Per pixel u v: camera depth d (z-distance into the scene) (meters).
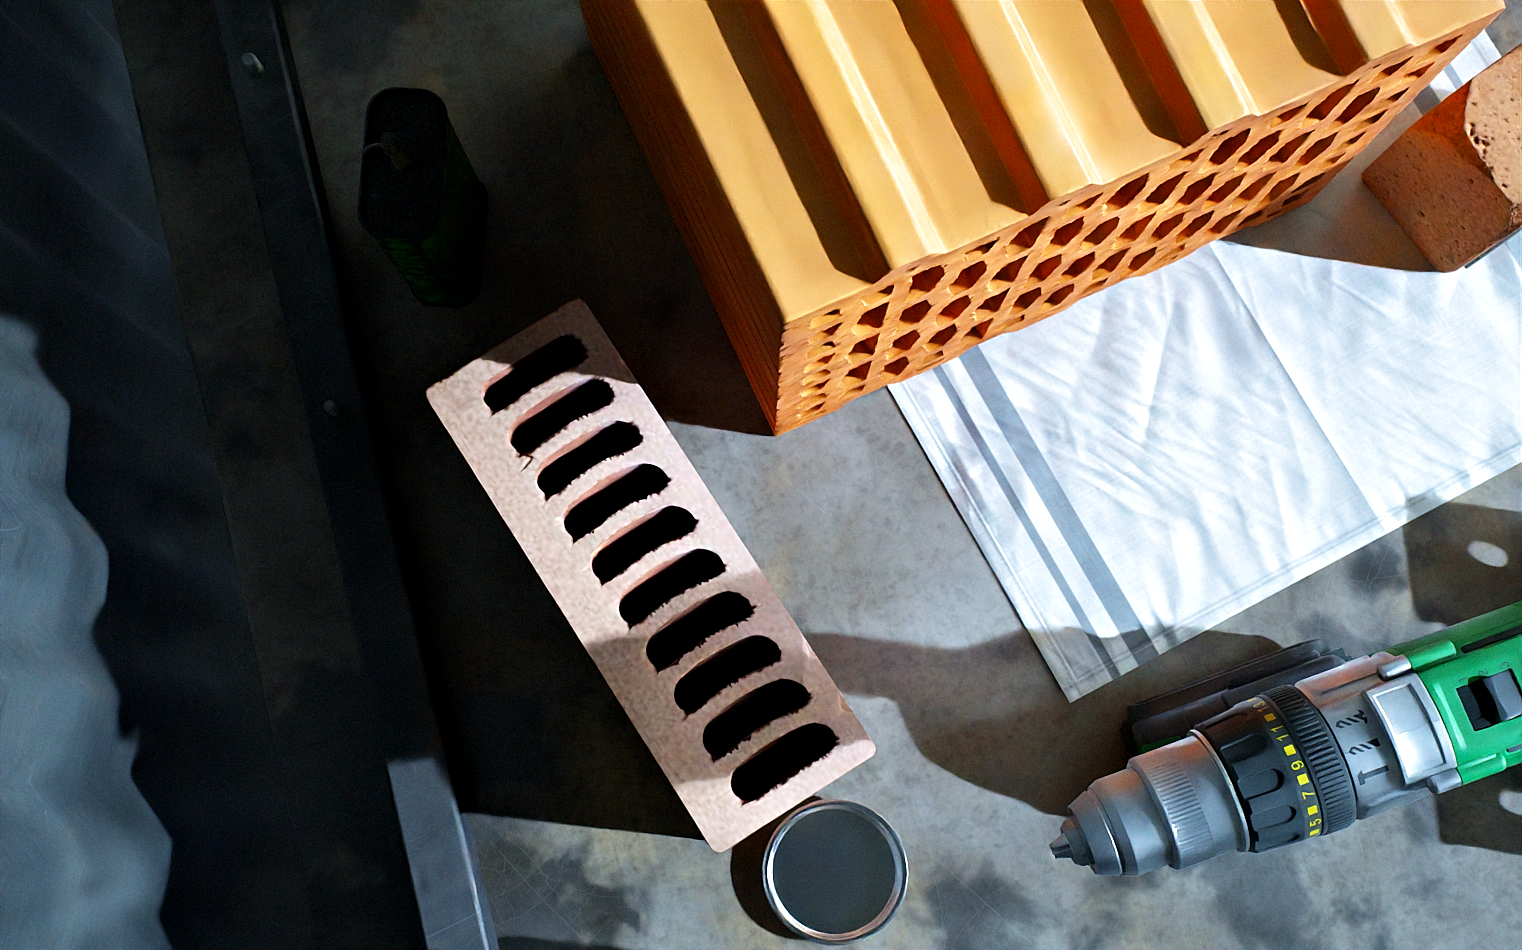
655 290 0.931
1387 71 0.719
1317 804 0.670
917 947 0.878
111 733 0.901
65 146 1.103
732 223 0.686
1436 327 0.921
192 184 0.942
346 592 0.879
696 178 0.739
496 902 0.884
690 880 0.885
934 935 0.879
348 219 0.939
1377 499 0.908
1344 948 0.876
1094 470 0.912
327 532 0.914
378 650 0.874
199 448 1.228
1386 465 0.910
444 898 0.856
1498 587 0.901
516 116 0.946
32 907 0.758
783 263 0.679
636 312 0.929
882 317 0.749
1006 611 0.903
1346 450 0.912
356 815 0.892
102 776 0.901
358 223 0.938
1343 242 0.928
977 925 0.880
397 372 0.926
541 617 0.905
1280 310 0.923
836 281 0.678
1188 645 0.899
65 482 0.950
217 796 1.056
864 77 0.690
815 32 0.682
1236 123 0.682
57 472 0.938
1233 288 0.925
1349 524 0.906
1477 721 0.669
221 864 1.019
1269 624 0.900
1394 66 0.715
